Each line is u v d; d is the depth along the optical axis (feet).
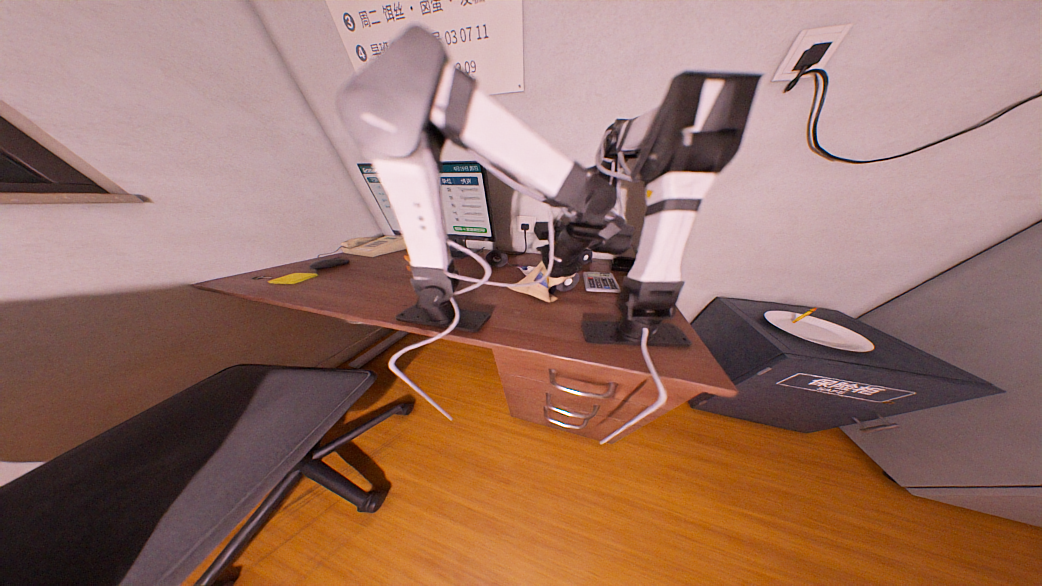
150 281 1.747
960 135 1.449
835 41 1.308
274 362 2.616
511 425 2.518
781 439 2.423
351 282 1.925
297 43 2.027
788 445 2.364
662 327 1.272
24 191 1.410
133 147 1.571
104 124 1.466
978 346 1.745
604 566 1.566
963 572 1.568
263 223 2.274
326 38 1.945
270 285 1.833
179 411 1.424
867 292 2.316
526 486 1.990
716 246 2.376
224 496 1.052
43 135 1.350
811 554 1.636
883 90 1.401
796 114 1.565
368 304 1.547
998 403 1.615
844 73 1.393
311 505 1.844
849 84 1.417
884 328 2.288
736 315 2.344
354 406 2.709
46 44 1.275
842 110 1.500
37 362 1.432
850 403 1.908
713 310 2.748
